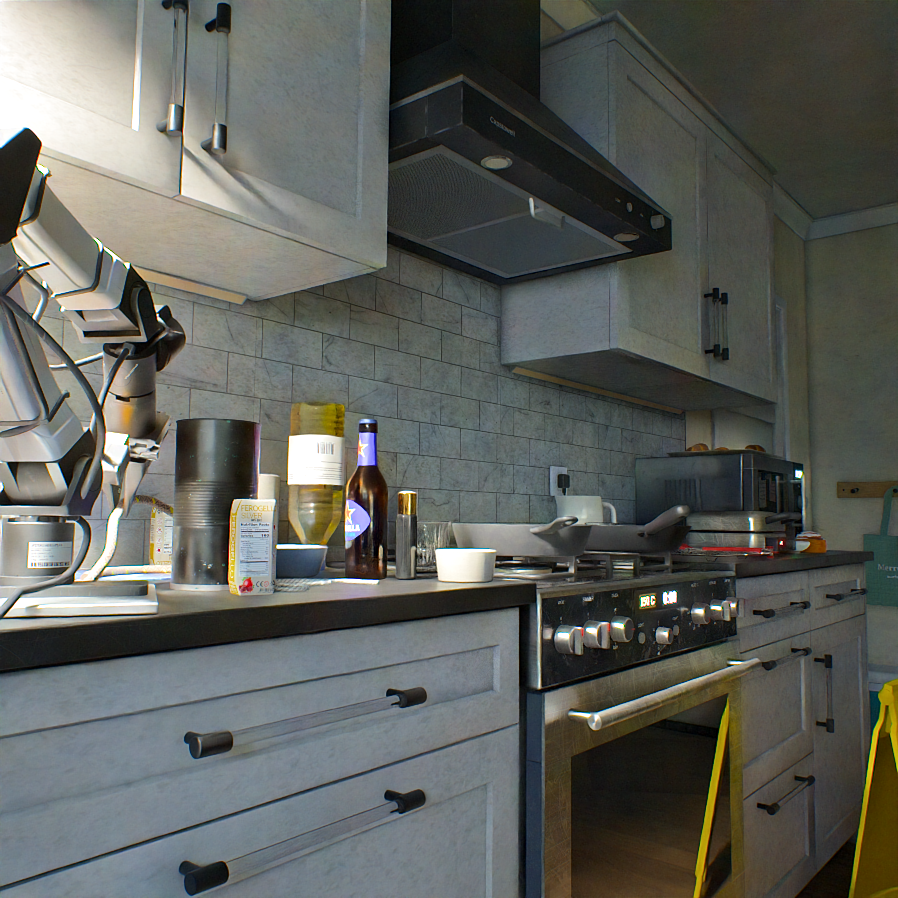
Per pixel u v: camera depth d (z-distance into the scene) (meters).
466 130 1.338
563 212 1.698
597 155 1.828
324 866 0.887
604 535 1.599
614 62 2.065
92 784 0.697
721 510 2.478
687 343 2.340
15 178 0.690
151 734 0.740
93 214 1.152
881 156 3.618
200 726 0.779
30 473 0.785
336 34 1.327
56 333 1.295
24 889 0.644
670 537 1.611
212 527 0.965
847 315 4.290
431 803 1.014
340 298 1.771
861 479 4.190
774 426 3.953
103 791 0.701
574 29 2.129
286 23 1.247
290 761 0.850
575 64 2.136
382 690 0.967
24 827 0.646
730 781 1.658
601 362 2.179
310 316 1.703
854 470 4.214
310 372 1.696
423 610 0.984
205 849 0.769
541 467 2.348
